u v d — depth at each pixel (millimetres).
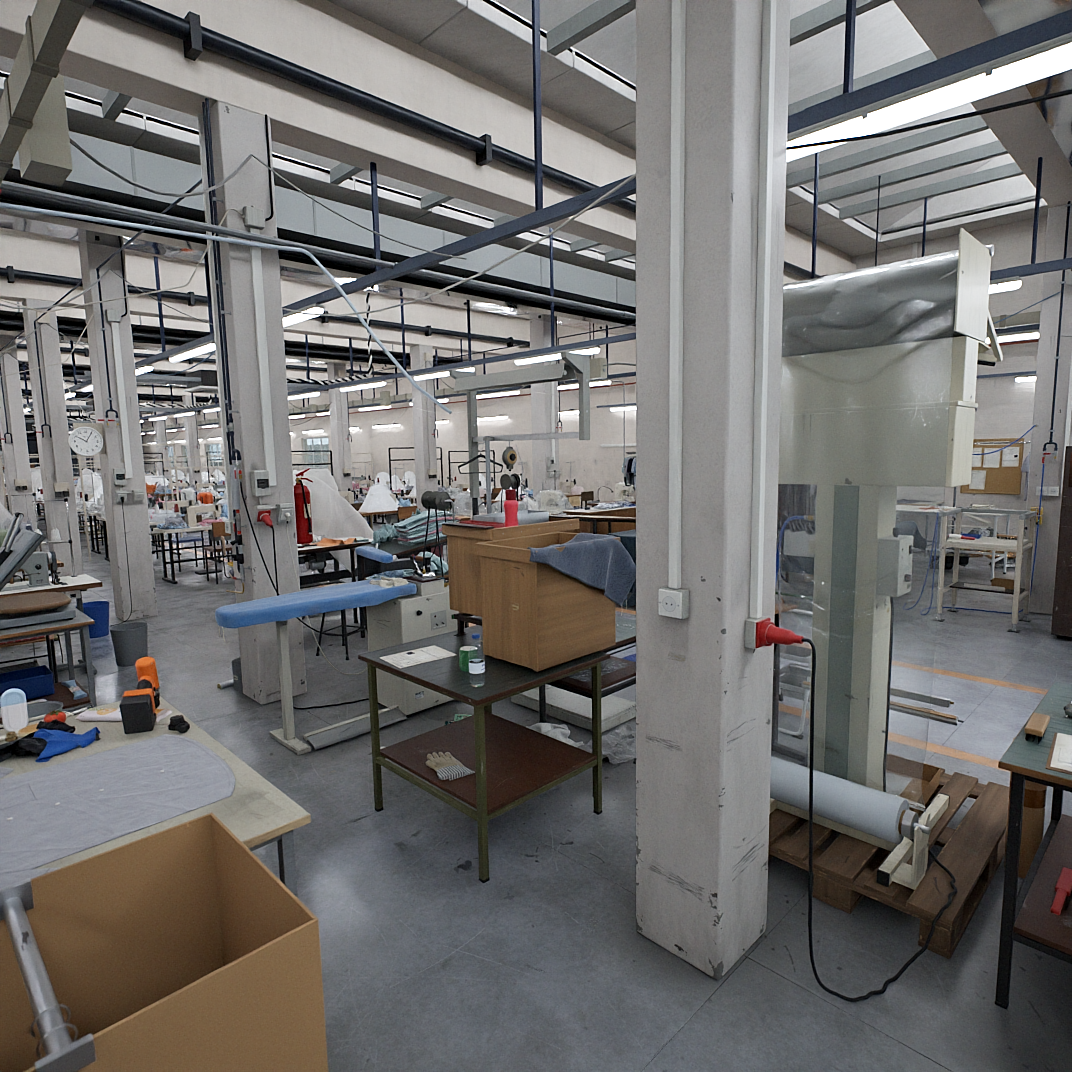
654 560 2218
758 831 2331
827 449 2679
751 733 2238
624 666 3694
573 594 2997
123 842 1487
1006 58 2368
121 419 7116
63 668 5510
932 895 2400
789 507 6865
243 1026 1008
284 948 1045
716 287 1962
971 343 2420
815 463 2718
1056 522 6715
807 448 2735
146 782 1752
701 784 2176
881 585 2586
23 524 8403
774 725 3871
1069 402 6527
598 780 3222
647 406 2176
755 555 2129
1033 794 2657
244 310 4466
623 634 3492
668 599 2140
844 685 2727
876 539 2582
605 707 4343
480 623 3368
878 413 2532
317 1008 1094
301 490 4904
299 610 3918
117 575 7281
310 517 4977
